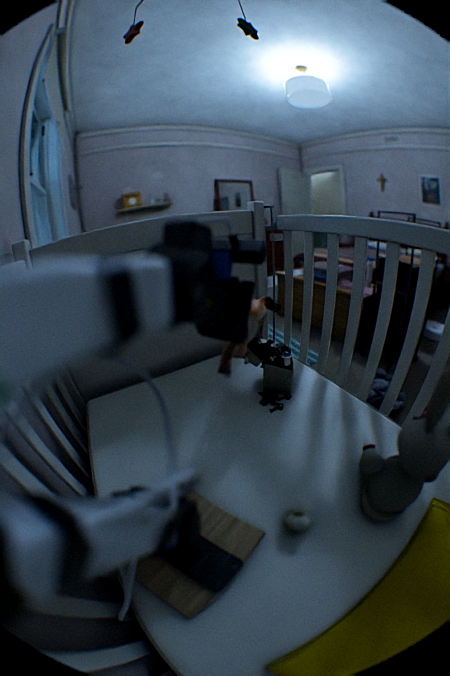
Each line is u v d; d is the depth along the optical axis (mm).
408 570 113
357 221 440
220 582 181
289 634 88
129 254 563
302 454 404
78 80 853
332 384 580
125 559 103
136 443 463
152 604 149
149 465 409
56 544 55
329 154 3165
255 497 334
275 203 3931
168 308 169
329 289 599
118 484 363
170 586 177
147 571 198
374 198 2847
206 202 3340
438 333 1503
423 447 180
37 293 73
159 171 2800
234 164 3266
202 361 761
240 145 3152
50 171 1052
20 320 65
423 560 113
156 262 151
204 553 228
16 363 63
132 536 118
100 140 2177
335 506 286
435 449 167
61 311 86
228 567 204
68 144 1529
